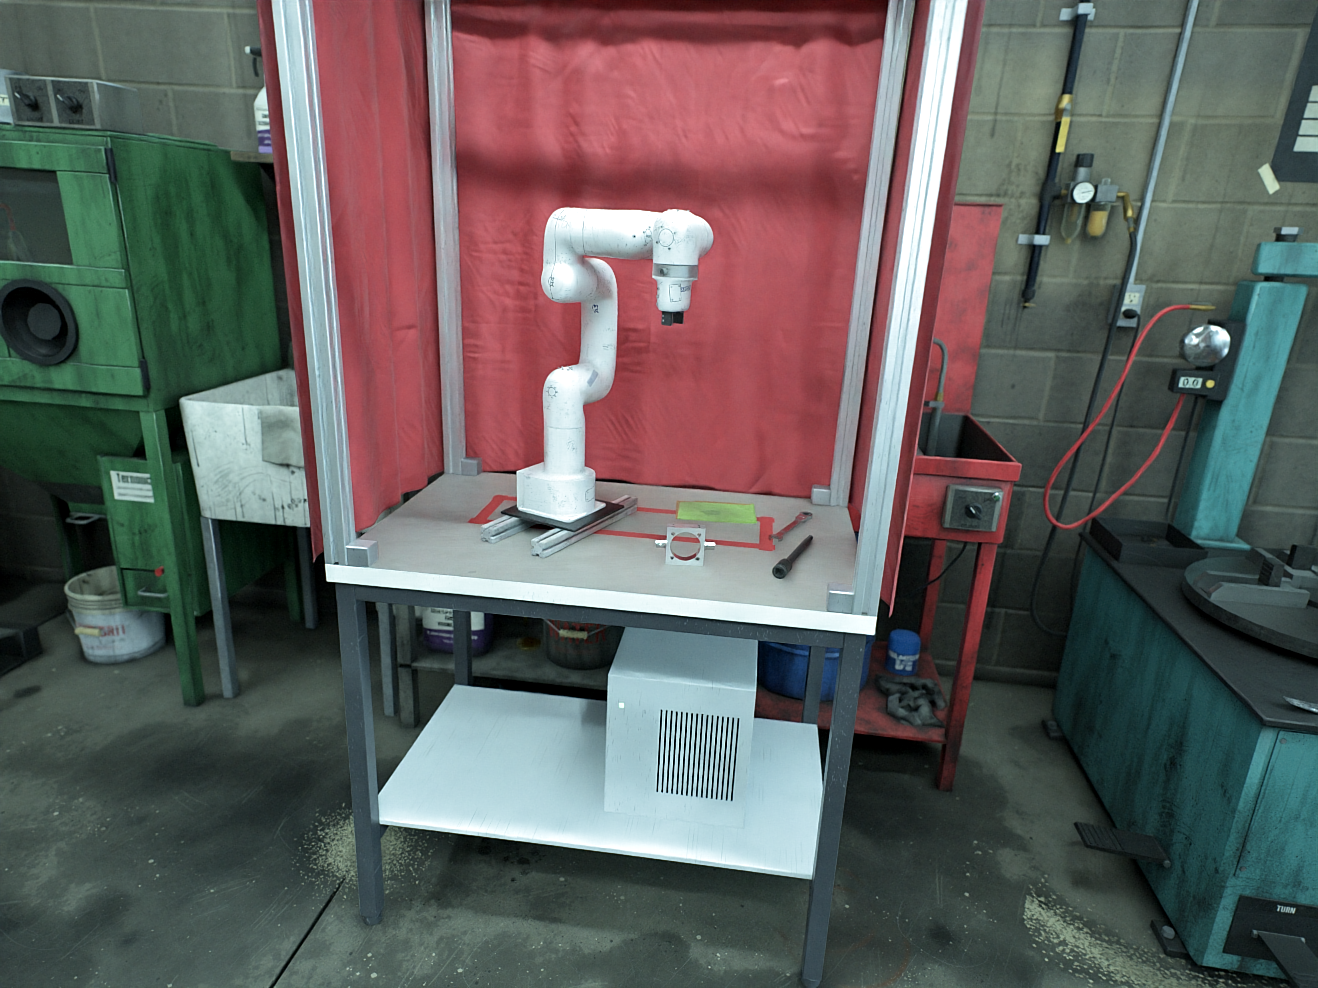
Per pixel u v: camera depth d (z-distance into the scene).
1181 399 2.256
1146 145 2.228
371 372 1.616
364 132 1.514
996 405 2.481
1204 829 1.693
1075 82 2.206
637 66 1.717
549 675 2.271
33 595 3.041
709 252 1.818
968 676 2.097
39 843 1.902
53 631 2.801
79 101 1.927
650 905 1.796
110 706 2.408
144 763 2.175
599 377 1.640
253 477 2.226
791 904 1.817
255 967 1.617
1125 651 2.092
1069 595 2.628
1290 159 2.195
